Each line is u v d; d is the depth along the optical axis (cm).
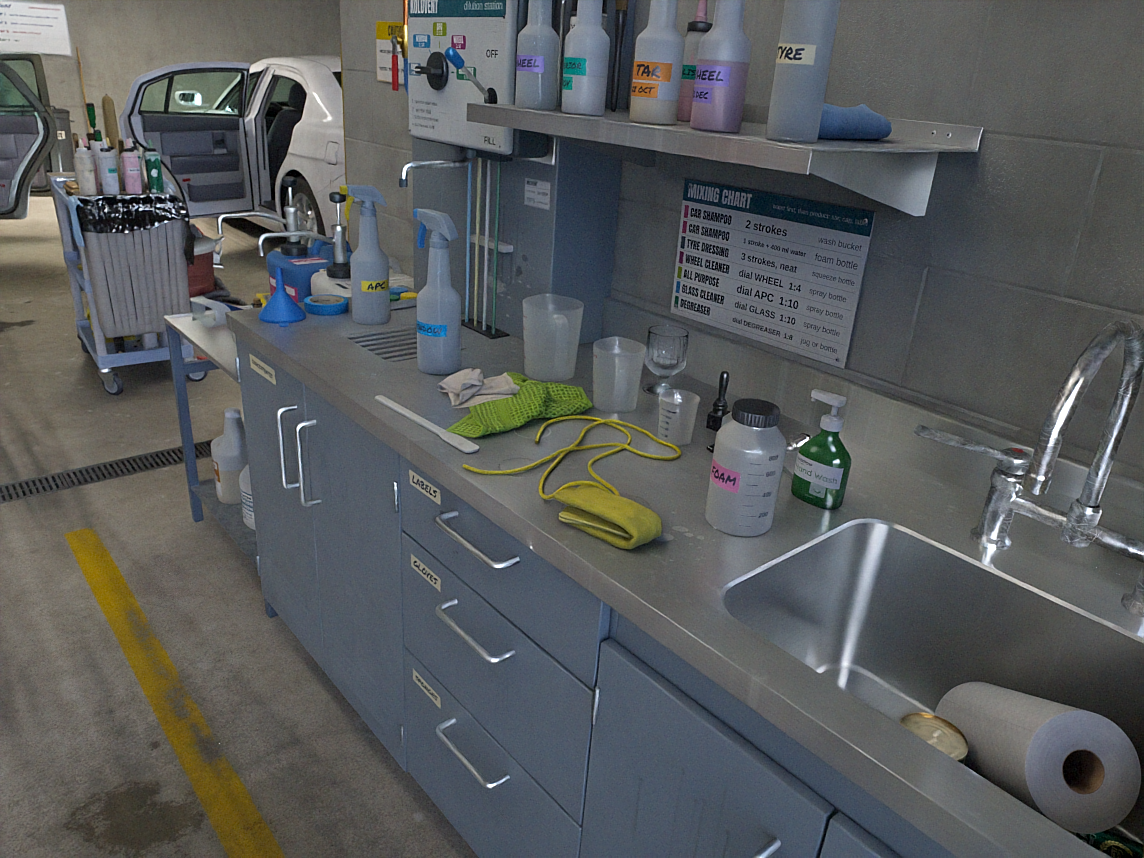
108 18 973.2
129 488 291.8
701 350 165.9
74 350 416.8
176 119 576.3
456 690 142.5
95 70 983.1
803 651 120.1
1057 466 118.4
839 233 138.6
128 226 329.1
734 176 153.4
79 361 403.1
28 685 199.6
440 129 171.2
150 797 172.5
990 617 109.1
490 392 148.7
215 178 617.0
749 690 85.7
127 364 366.1
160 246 340.4
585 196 170.5
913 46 123.2
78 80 975.7
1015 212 117.4
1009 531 117.7
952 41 118.8
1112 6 103.1
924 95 123.6
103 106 370.9
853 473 132.1
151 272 342.4
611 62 162.8
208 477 303.4
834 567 118.0
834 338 143.7
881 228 133.5
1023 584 105.2
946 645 114.7
